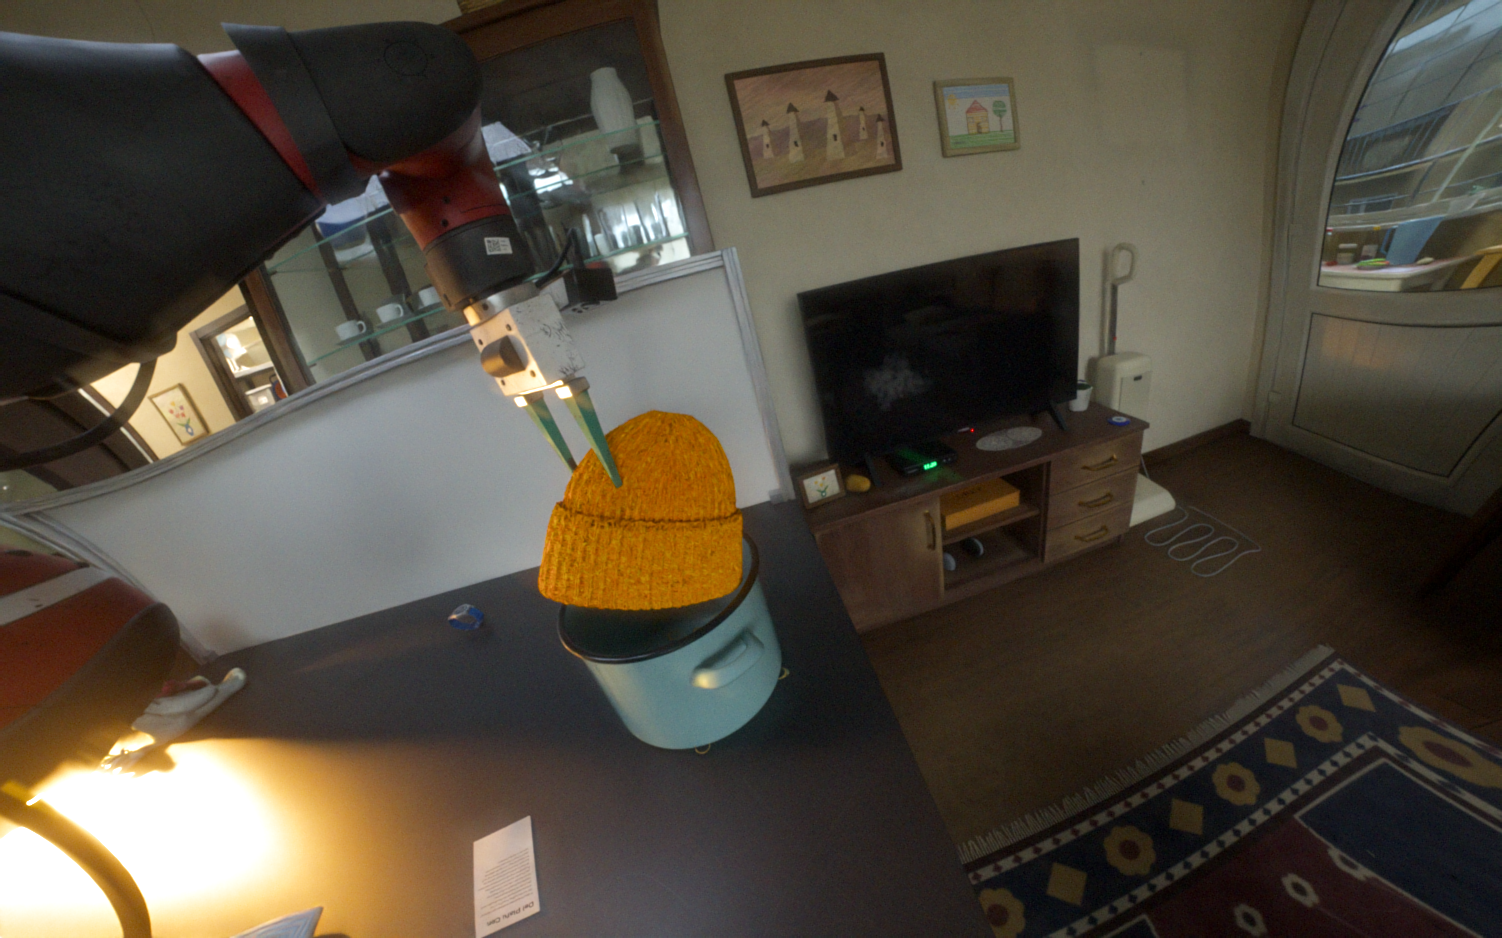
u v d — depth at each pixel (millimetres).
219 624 989
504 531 1045
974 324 1385
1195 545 1556
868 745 529
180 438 2520
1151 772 956
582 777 564
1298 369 1728
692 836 473
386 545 1002
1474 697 817
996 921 789
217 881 462
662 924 394
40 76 133
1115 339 1679
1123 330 1767
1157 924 682
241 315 2349
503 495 1008
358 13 888
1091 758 1038
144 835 548
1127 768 985
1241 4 1249
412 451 927
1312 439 1741
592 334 903
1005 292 1359
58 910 487
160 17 832
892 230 1450
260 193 169
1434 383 1237
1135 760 996
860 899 386
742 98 1197
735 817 484
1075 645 1347
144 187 144
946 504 1589
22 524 765
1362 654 969
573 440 987
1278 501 1610
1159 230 1606
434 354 857
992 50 1245
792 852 439
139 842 540
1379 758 764
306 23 872
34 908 500
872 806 464
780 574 866
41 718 172
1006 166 1418
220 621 986
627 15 797
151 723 704
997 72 1278
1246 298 1821
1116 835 859
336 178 195
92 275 146
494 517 1026
